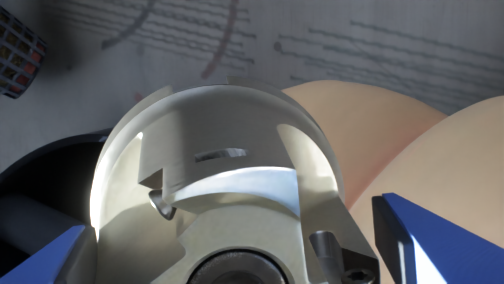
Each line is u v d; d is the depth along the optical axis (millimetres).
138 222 173
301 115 183
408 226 152
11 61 534
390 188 291
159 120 176
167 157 153
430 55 444
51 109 574
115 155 180
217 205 147
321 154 181
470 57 434
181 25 515
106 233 176
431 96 447
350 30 463
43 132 580
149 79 532
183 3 512
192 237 149
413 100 364
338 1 464
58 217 471
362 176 317
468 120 297
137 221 173
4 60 530
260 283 158
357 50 463
